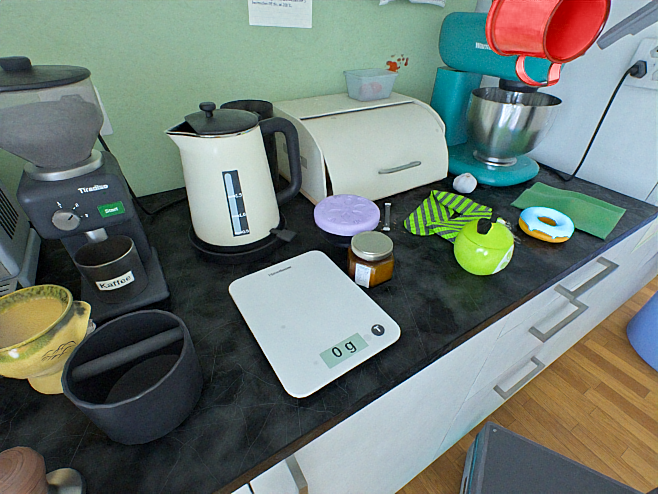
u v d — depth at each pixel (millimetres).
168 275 533
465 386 706
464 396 756
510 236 508
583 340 1537
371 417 482
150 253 526
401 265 564
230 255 543
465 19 761
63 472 301
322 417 356
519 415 1252
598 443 1176
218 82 701
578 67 795
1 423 345
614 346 1513
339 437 454
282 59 746
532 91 732
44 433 338
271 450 329
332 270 523
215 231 532
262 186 529
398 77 941
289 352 400
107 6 551
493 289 520
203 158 469
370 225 548
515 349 783
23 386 378
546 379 1374
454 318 471
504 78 734
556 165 904
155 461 320
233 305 483
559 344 1147
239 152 476
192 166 484
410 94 998
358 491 692
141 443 326
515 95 769
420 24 888
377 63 881
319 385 367
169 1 589
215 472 313
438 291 514
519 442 948
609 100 698
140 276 466
